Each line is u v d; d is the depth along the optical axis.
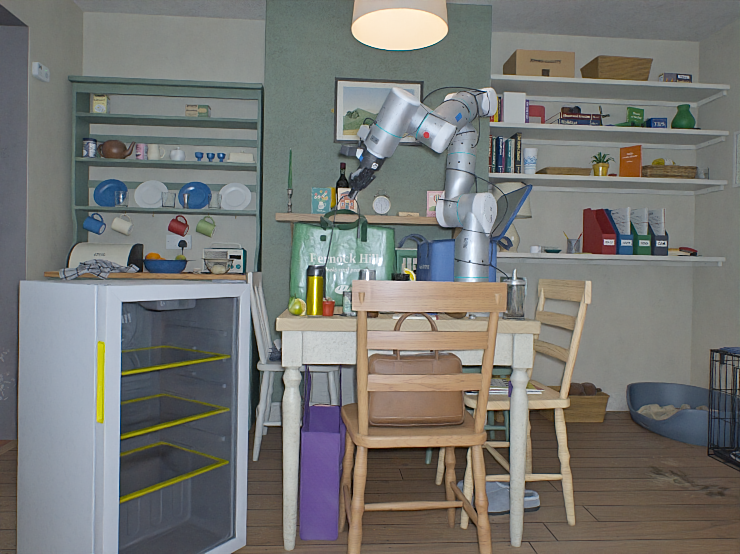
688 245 3.648
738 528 1.975
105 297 1.352
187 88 3.210
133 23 3.384
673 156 3.632
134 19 3.384
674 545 1.843
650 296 3.635
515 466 1.804
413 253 2.554
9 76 2.775
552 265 3.587
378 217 3.003
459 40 3.171
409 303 1.436
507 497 2.061
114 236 3.394
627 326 3.627
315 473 1.831
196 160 3.421
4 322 2.790
